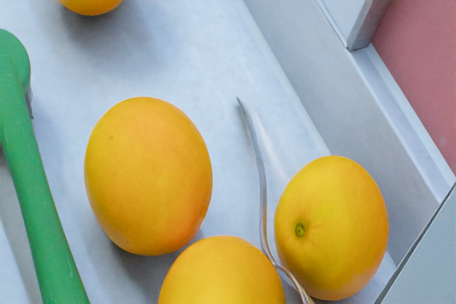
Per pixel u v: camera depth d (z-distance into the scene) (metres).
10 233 0.311
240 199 0.396
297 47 0.443
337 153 0.441
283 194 0.358
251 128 0.403
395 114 0.407
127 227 0.306
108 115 0.310
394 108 0.409
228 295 0.289
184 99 0.409
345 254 0.347
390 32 0.408
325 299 0.369
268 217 0.401
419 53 0.397
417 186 0.400
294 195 0.349
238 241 0.311
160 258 0.351
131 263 0.340
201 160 0.322
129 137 0.301
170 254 0.355
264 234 0.357
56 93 0.361
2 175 0.322
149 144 0.302
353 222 0.346
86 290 0.320
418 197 0.401
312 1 0.422
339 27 0.414
